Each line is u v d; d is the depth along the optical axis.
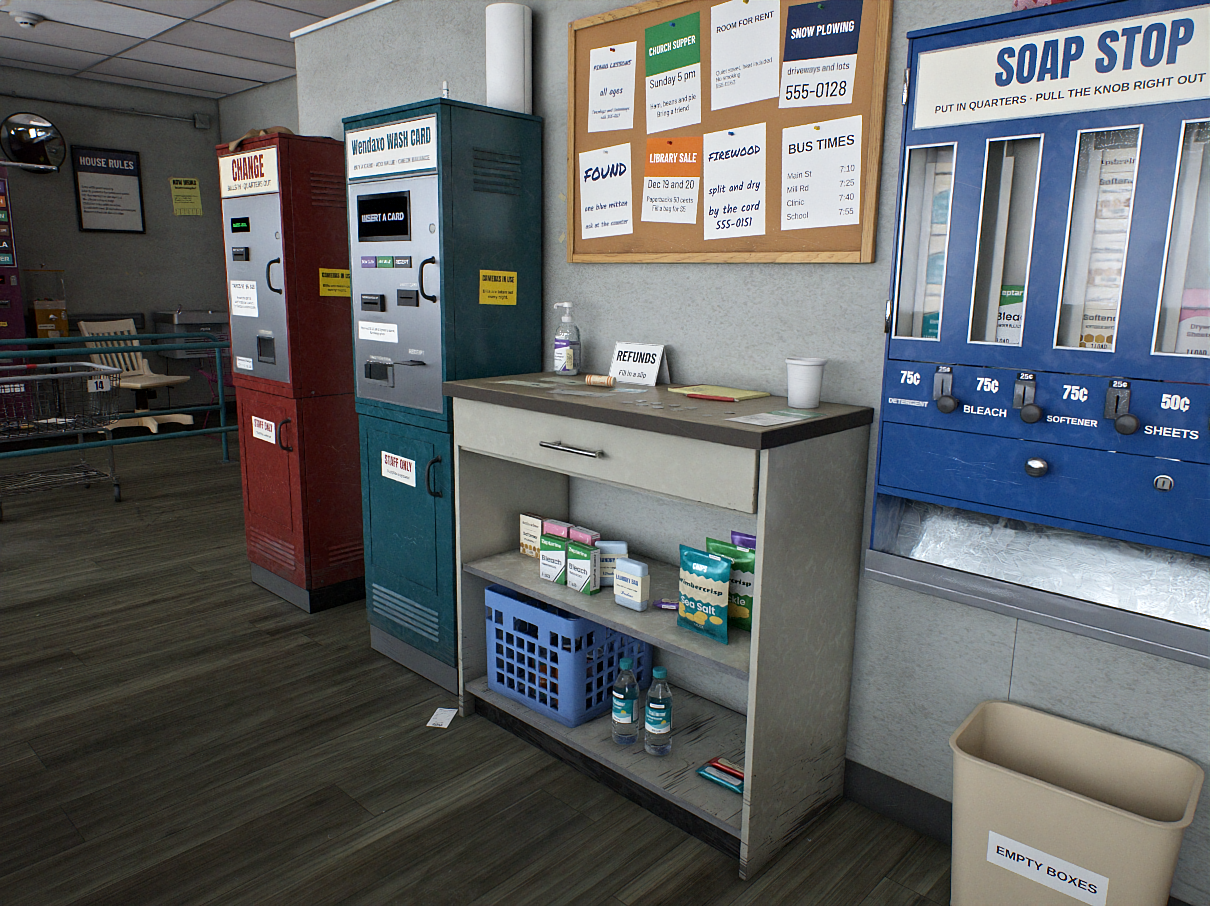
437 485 2.348
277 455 2.994
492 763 2.108
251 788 1.992
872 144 1.723
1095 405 1.364
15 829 1.834
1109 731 1.579
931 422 1.551
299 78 3.239
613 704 2.011
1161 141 1.259
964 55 1.431
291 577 3.042
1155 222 1.277
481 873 1.721
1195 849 1.507
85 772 2.045
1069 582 1.522
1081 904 1.384
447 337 2.229
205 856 1.758
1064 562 1.535
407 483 2.448
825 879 1.718
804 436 1.618
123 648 2.716
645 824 1.882
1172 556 1.435
